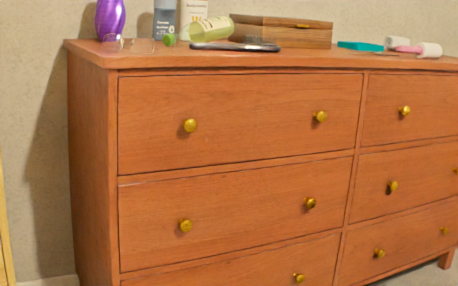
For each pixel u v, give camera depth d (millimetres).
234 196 1173
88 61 1093
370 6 1833
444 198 1647
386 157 1411
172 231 1113
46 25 1280
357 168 1360
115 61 928
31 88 1306
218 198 1151
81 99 1181
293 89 1175
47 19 1276
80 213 1312
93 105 1073
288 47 1358
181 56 994
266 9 1610
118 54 962
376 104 1331
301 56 1147
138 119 1001
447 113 1517
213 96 1073
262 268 1282
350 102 1279
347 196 1372
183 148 1071
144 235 1080
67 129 1390
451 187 1645
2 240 946
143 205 1059
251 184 1188
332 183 1325
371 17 1850
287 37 1347
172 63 988
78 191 1306
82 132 1196
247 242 1232
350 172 1349
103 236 1095
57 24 1294
